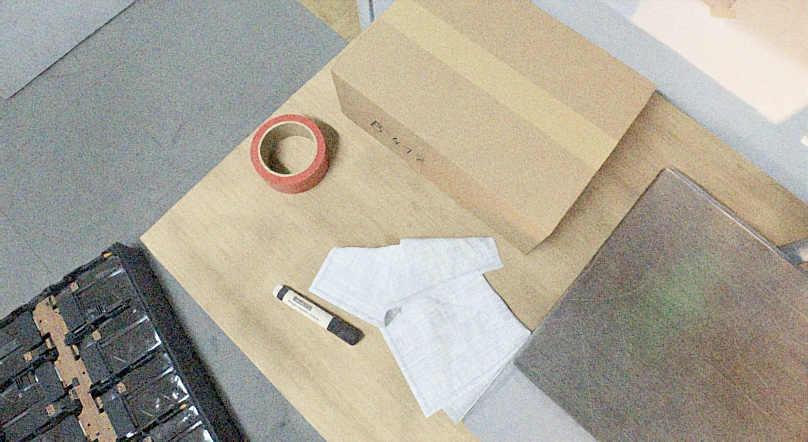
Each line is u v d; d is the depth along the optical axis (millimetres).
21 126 1773
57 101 1804
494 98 662
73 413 1396
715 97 756
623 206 752
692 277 614
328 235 743
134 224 1654
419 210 753
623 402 569
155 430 1326
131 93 1810
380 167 776
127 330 1409
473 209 728
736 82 709
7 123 1778
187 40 1878
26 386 1357
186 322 1550
